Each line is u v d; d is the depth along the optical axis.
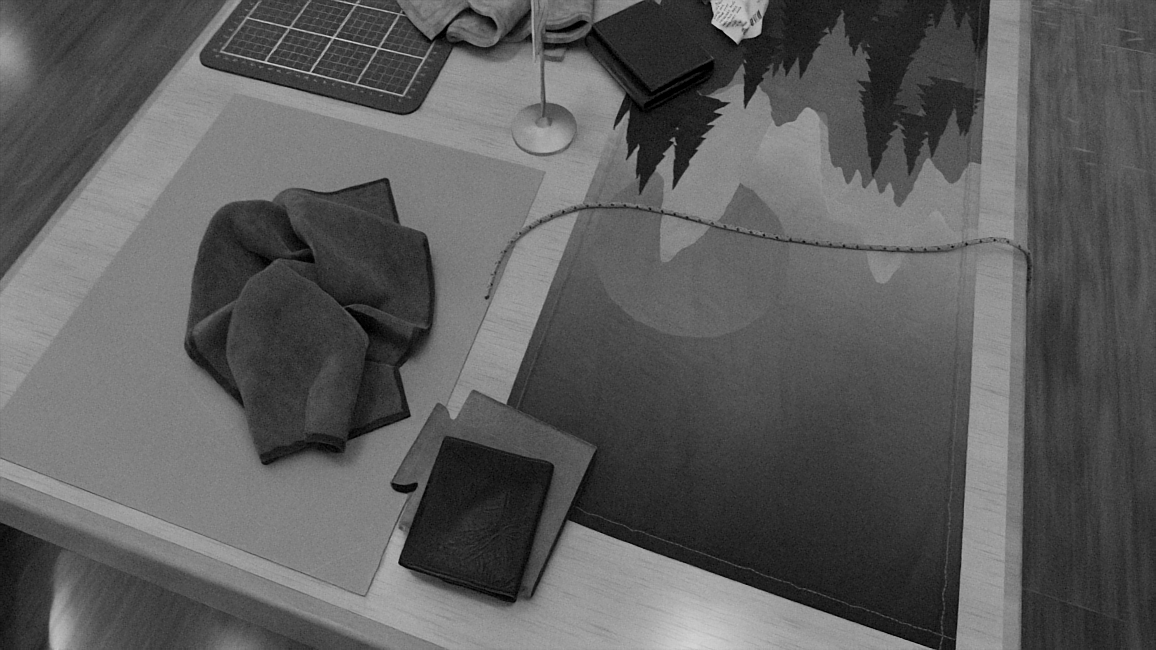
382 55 0.996
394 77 0.974
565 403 0.742
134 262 0.839
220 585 0.668
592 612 0.646
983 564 0.658
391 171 0.897
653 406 0.738
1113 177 1.994
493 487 0.679
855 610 0.641
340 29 1.023
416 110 0.947
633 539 0.674
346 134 0.928
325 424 0.706
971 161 0.884
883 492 0.691
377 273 0.799
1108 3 2.336
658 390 0.747
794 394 0.742
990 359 0.757
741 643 0.631
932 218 0.844
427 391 0.752
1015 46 0.981
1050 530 1.541
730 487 0.696
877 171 0.880
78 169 2.094
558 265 0.824
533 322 0.791
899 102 0.934
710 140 0.910
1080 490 1.580
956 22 1.005
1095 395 1.686
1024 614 1.462
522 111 0.937
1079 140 2.061
